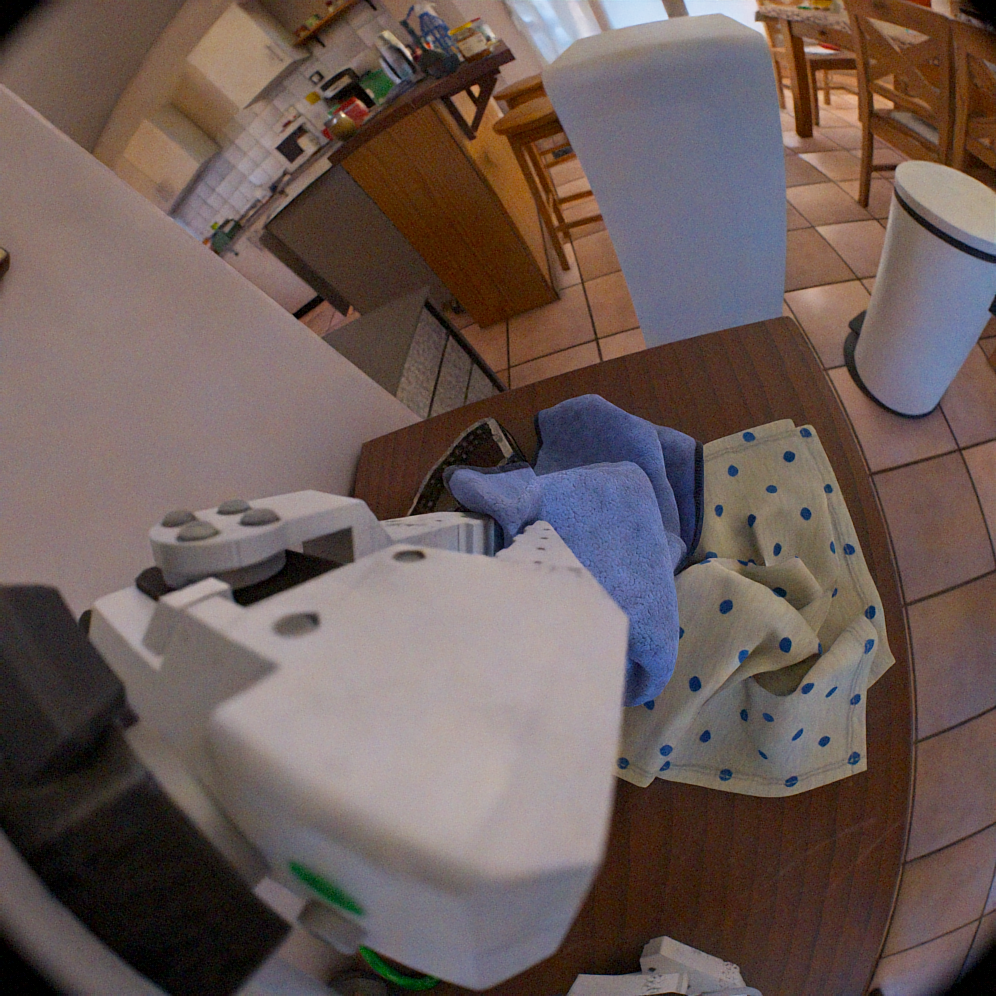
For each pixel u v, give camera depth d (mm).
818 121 1091
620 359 224
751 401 176
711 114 376
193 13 639
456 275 1307
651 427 175
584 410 199
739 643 113
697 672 120
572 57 410
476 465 246
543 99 947
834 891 66
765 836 98
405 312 864
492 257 1239
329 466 296
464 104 992
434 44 832
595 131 480
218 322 214
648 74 350
